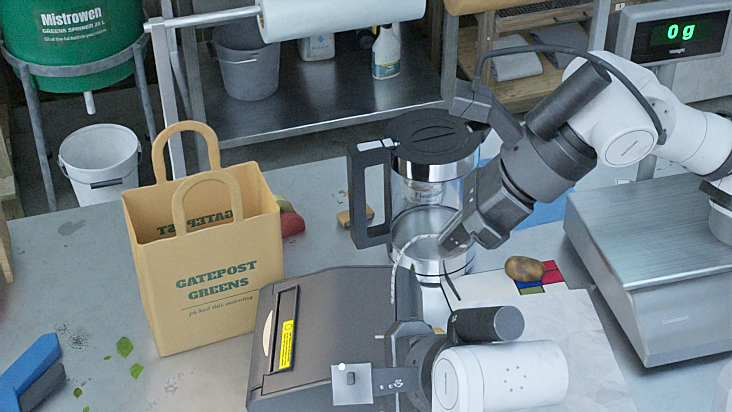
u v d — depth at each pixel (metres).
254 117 3.312
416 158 1.633
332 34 3.512
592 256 1.750
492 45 3.295
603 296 1.736
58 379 1.596
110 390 1.606
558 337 1.681
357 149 1.645
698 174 1.290
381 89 3.428
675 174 1.999
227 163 3.465
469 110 1.165
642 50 1.656
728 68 3.598
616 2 3.332
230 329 1.674
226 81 3.359
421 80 3.468
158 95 3.759
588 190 1.797
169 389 1.608
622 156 1.146
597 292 1.763
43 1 2.780
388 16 1.797
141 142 3.551
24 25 2.845
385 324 1.465
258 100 3.382
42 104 3.717
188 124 1.567
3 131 3.274
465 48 3.678
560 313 1.721
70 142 3.229
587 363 1.645
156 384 1.615
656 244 1.695
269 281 1.643
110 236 1.869
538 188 1.191
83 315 1.724
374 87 3.437
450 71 3.319
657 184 1.809
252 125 3.280
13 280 1.780
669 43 1.661
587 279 1.786
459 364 1.009
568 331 1.691
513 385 1.022
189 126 1.570
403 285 1.527
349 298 1.503
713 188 1.310
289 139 3.563
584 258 1.785
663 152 1.217
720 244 1.695
